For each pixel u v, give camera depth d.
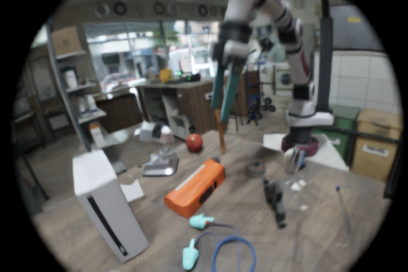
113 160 2.249
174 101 2.883
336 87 1.567
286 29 0.442
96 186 0.251
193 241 0.322
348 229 0.302
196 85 2.176
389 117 1.139
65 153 3.142
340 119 1.324
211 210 0.418
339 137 1.382
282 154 0.594
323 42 0.630
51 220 0.431
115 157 2.324
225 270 0.284
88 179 0.272
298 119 0.712
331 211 0.353
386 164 1.142
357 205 0.348
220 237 0.347
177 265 0.303
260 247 0.313
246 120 3.341
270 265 0.279
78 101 1.701
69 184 2.120
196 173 0.490
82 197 0.242
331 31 0.602
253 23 7.340
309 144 0.747
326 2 0.566
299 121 0.714
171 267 0.300
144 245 0.333
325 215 0.348
